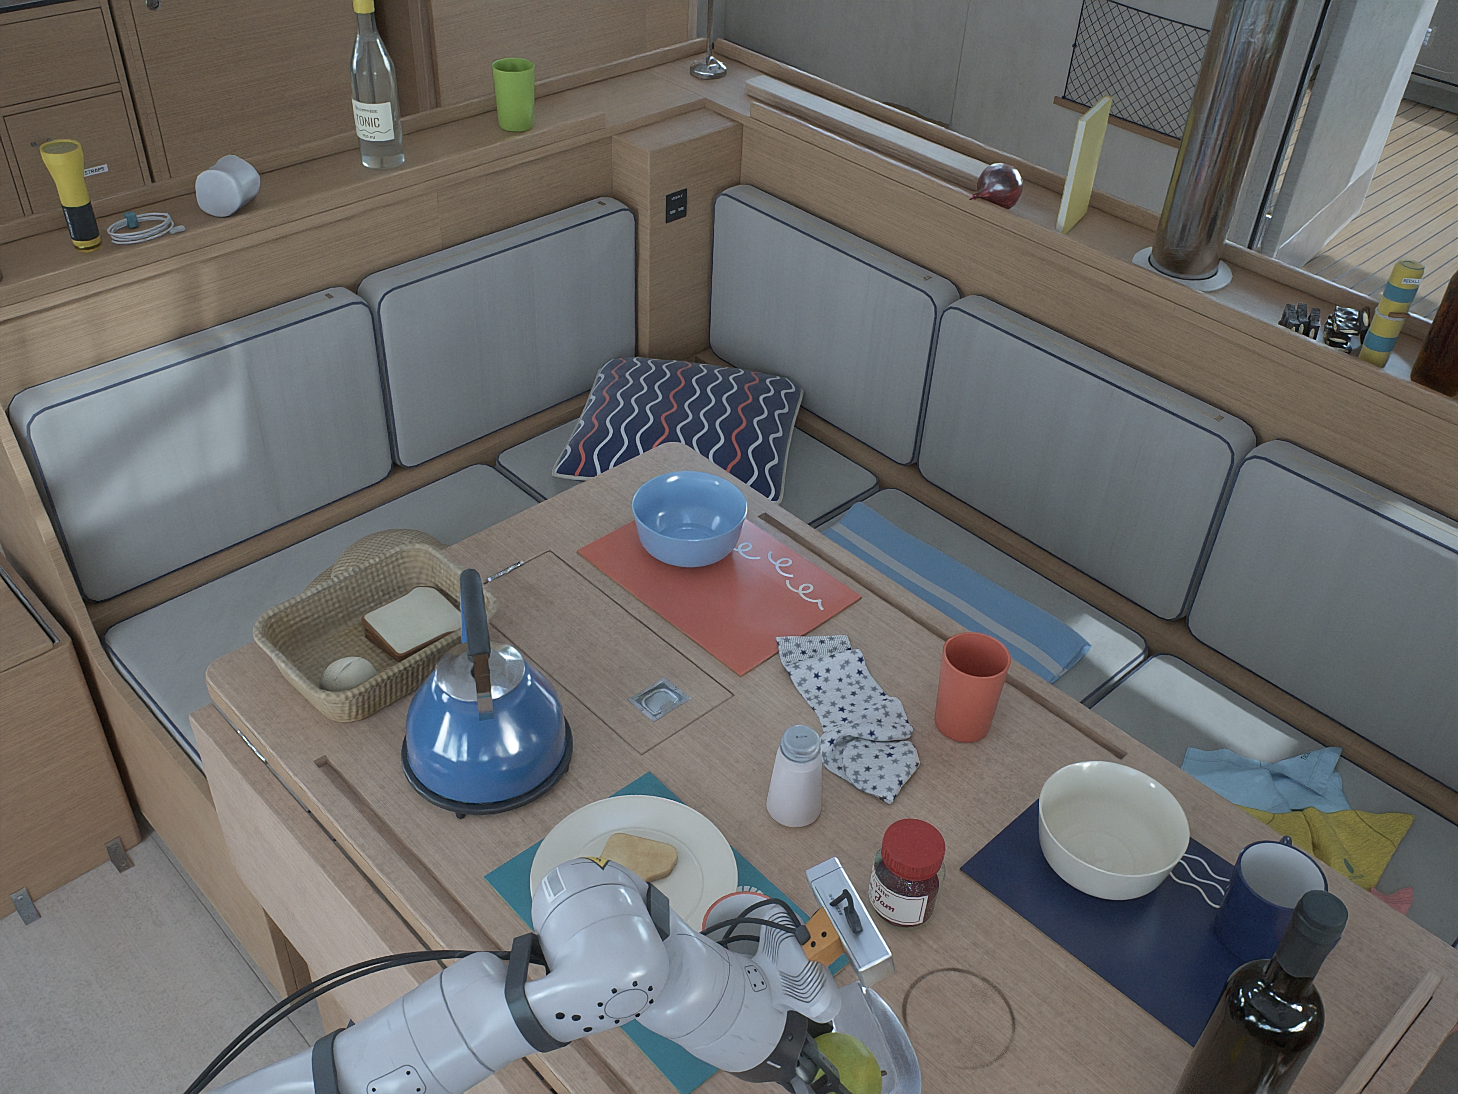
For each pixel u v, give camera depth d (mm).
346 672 1459
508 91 2302
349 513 2283
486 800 1360
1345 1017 1238
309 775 1409
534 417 2513
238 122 3266
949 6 4098
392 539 2054
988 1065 1185
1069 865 1286
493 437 2456
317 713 1478
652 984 812
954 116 4251
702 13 4733
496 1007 806
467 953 881
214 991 2054
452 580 1588
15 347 1860
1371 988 1263
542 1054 1175
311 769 1415
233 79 3207
